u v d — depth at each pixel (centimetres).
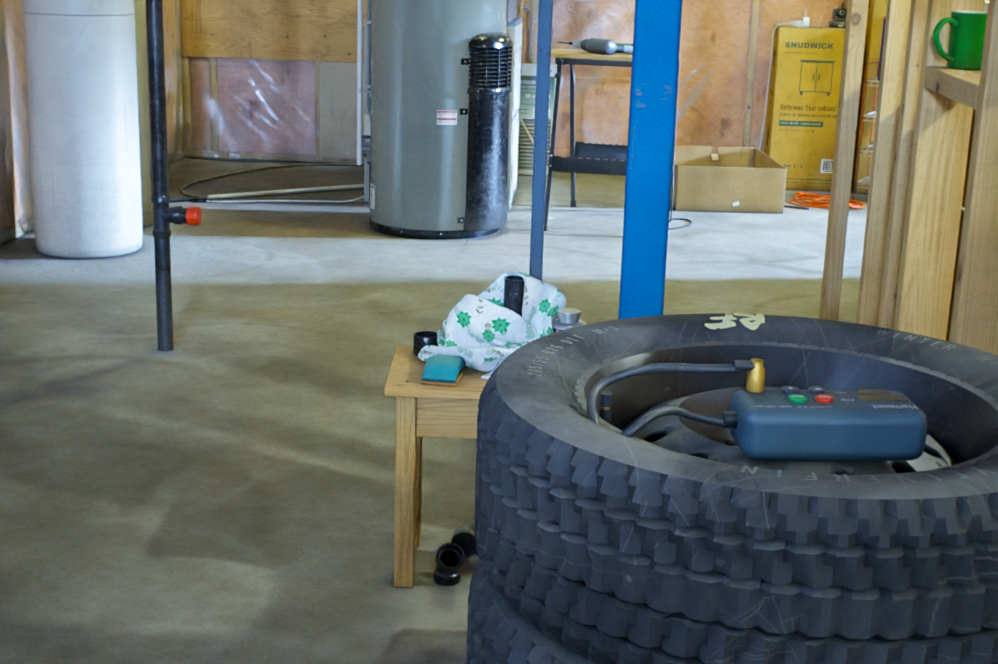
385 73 604.3
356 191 727.3
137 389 399.3
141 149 611.9
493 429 135.2
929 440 143.0
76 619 264.3
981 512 115.3
